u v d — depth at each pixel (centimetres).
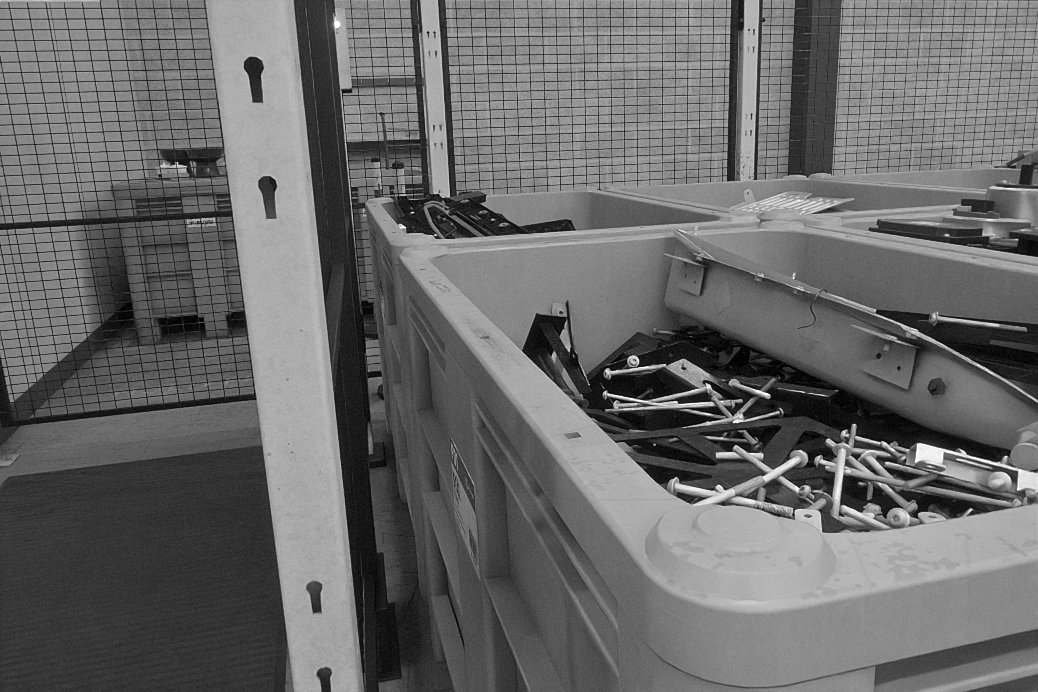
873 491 100.5
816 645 35.1
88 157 434.2
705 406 108.8
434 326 102.5
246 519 219.0
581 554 51.9
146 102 577.9
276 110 42.1
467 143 642.1
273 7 40.9
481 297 147.0
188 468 255.2
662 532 38.7
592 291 152.2
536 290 149.4
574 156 666.6
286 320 44.8
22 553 205.1
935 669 39.8
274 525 47.6
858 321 105.6
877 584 35.5
